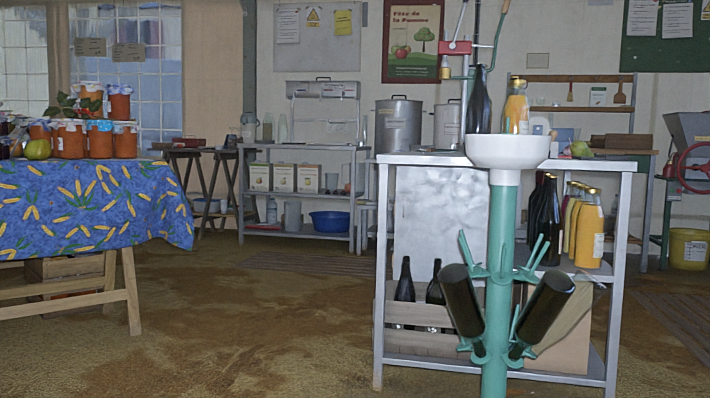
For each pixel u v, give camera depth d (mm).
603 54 4396
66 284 2501
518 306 1608
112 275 2627
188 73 5148
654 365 2193
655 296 3214
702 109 4285
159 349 2233
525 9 4481
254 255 4073
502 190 1451
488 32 4559
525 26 4494
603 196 4504
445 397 1873
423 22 4638
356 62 4791
